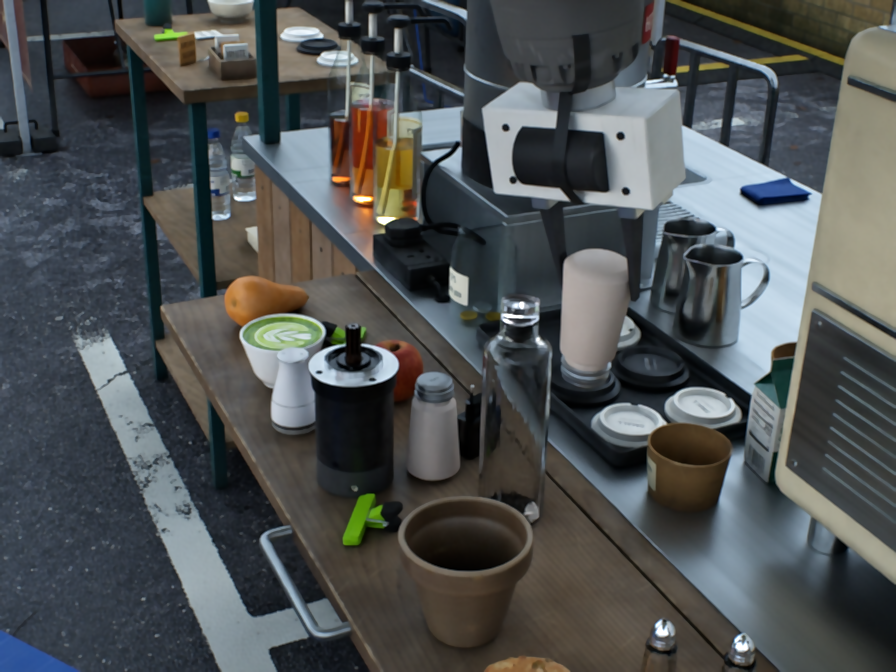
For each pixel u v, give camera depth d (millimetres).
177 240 2911
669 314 1698
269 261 2336
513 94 955
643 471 1347
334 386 1228
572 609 1139
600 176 898
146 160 3121
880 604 1157
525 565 1052
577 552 1215
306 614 1133
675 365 1533
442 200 1906
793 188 2130
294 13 3109
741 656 931
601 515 1271
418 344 1597
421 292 1738
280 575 1184
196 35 2850
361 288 1744
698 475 1255
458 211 1926
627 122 877
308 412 1387
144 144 3102
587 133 895
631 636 1108
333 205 2025
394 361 1272
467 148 1755
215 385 1492
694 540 1238
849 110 1043
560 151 898
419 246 1801
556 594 1158
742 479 1339
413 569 1044
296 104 3229
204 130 2555
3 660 1085
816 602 1157
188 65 2646
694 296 1599
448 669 1066
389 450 1291
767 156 3858
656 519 1268
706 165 2258
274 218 2258
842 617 1139
